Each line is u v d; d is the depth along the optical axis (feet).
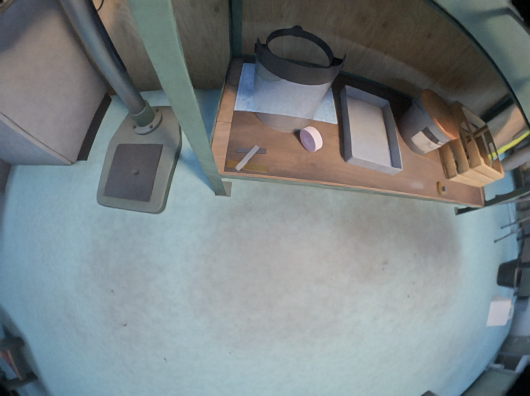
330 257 2.275
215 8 1.420
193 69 2.345
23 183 2.132
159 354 1.783
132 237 2.167
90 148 2.413
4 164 1.902
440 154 1.967
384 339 1.978
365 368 1.843
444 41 1.055
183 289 2.065
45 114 1.274
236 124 1.816
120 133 2.367
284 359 1.895
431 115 1.378
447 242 2.424
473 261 2.352
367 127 1.928
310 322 2.049
